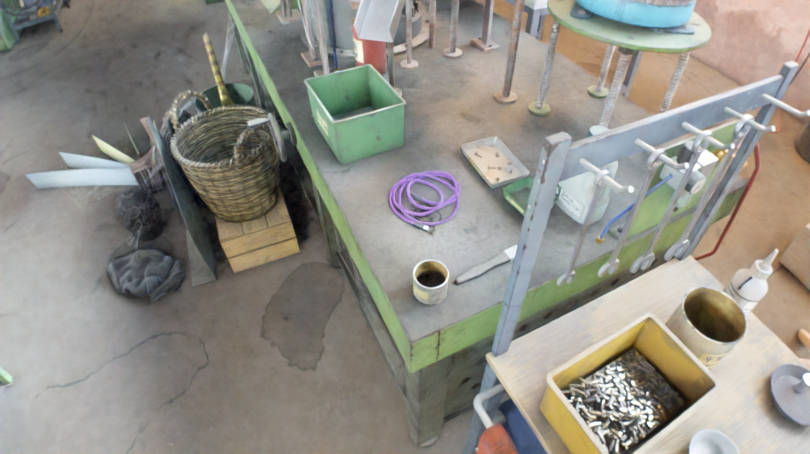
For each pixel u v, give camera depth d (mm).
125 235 1923
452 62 1560
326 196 1157
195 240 1632
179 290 1723
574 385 584
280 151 1302
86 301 1674
